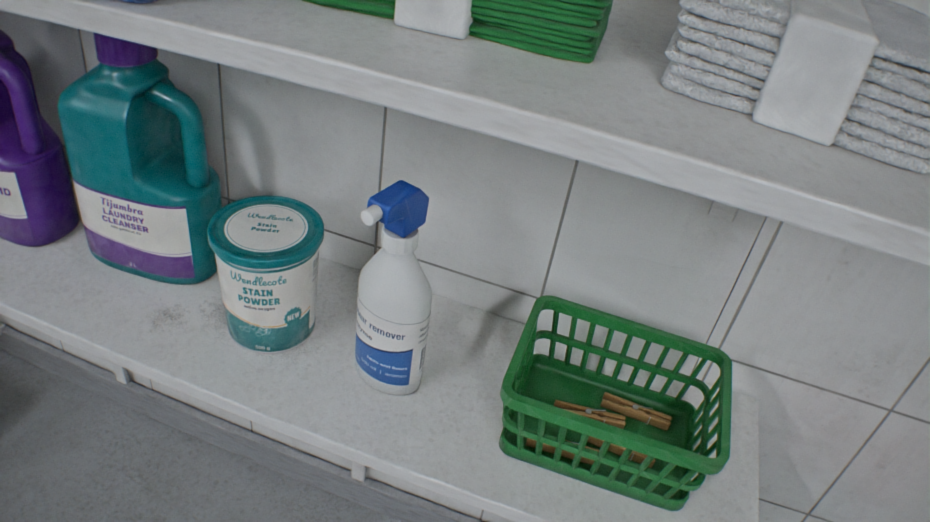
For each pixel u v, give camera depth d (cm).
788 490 79.3
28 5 37.1
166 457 107.7
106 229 70.4
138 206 67.3
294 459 105.1
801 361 68.7
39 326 66.9
